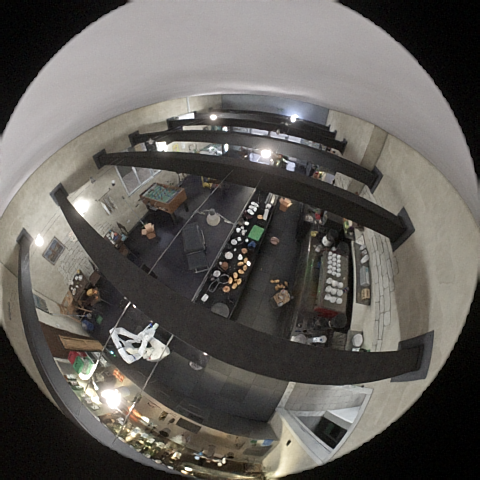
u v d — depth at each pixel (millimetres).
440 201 347
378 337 737
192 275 3404
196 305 597
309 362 410
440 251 328
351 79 146
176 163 1674
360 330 1079
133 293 608
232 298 2209
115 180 3128
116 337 1211
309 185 1201
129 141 3027
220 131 2346
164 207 3902
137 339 1540
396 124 303
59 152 1313
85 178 2240
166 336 1766
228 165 1415
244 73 397
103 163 2420
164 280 3289
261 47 125
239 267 2558
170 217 4645
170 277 3348
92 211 2710
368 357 340
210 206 4945
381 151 1403
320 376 354
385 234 1076
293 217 4614
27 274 556
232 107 6150
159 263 3581
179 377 1884
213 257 3725
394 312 701
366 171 1618
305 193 1291
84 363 828
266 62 218
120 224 3397
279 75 364
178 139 2694
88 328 1993
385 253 1167
